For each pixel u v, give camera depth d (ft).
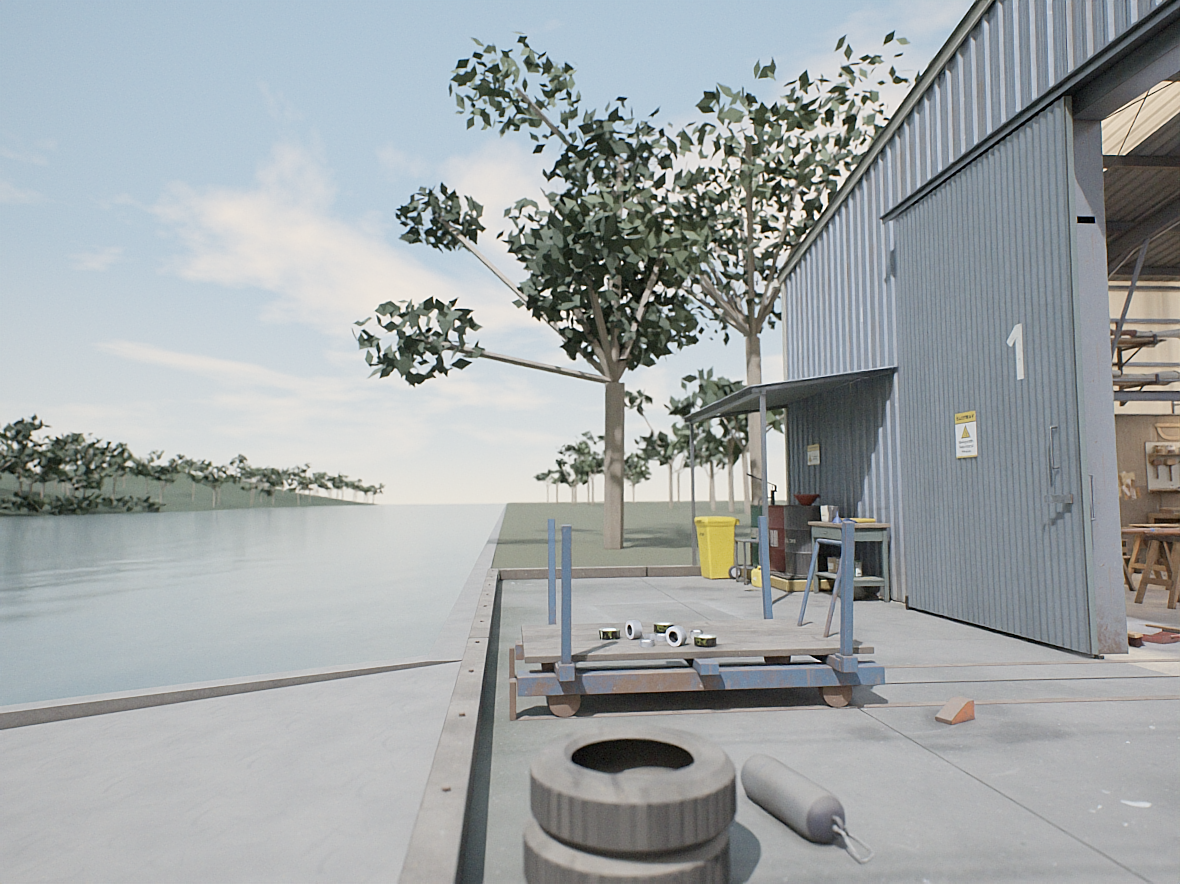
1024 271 19.708
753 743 11.660
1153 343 37.380
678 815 6.619
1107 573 18.365
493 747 11.565
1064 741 11.774
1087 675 16.087
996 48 21.994
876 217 28.903
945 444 23.240
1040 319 19.120
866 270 29.511
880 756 11.071
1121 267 38.782
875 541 28.826
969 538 22.066
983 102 22.548
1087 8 18.557
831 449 32.761
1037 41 20.320
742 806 9.298
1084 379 18.635
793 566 31.075
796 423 36.589
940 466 23.503
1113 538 18.440
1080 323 18.089
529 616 24.482
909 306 25.299
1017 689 14.910
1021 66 20.921
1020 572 19.884
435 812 7.956
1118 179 31.536
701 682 13.197
